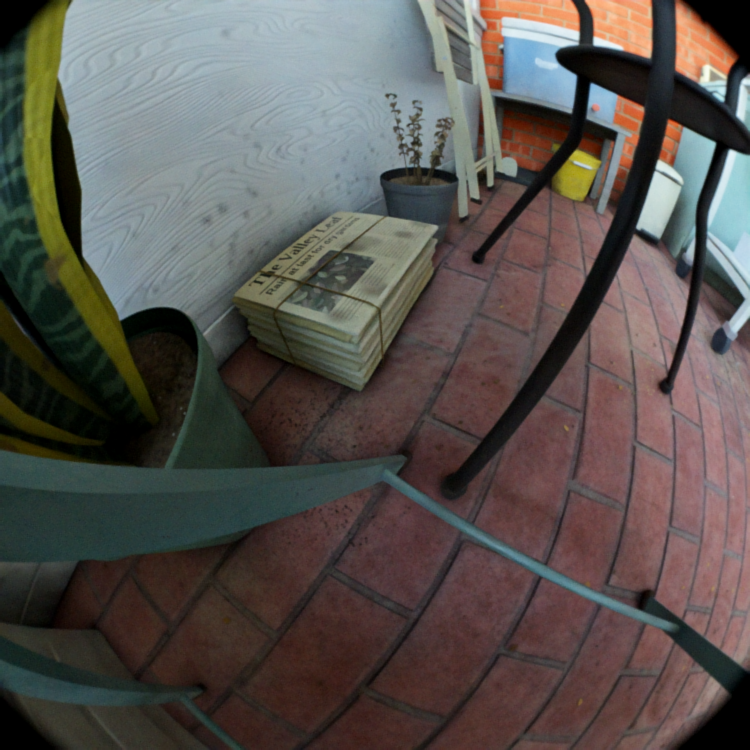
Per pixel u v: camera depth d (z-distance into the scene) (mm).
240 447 212
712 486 185
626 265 530
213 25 110
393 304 335
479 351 391
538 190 286
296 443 332
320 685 160
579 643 145
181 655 164
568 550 217
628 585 165
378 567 242
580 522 233
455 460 303
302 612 215
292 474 96
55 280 64
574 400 327
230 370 412
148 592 211
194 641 180
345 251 369
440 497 280
